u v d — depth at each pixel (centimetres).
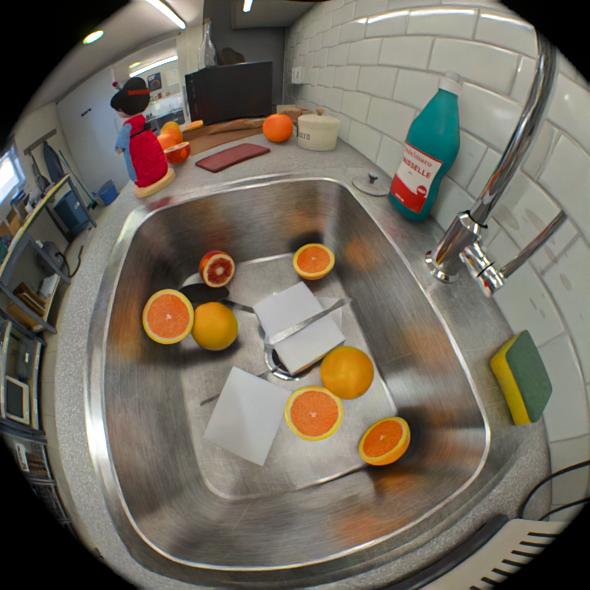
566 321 10.3
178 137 40.6
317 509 14.6
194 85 41.8
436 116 15.2
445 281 21.0
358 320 36.9
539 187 10.7
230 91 50.3
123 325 17.8
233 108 57.3
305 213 37.5
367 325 34.4
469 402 15.1
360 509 12.8
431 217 29.3
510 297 18.3
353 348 28.0
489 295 15.2
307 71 48.5
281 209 35.1
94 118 87.8
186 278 38.3
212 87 45.8
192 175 32.3
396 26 12.2
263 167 33.9
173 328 24.2
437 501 9.4
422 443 20.8
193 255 35.8
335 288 40.6
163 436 17.4
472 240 16.1
